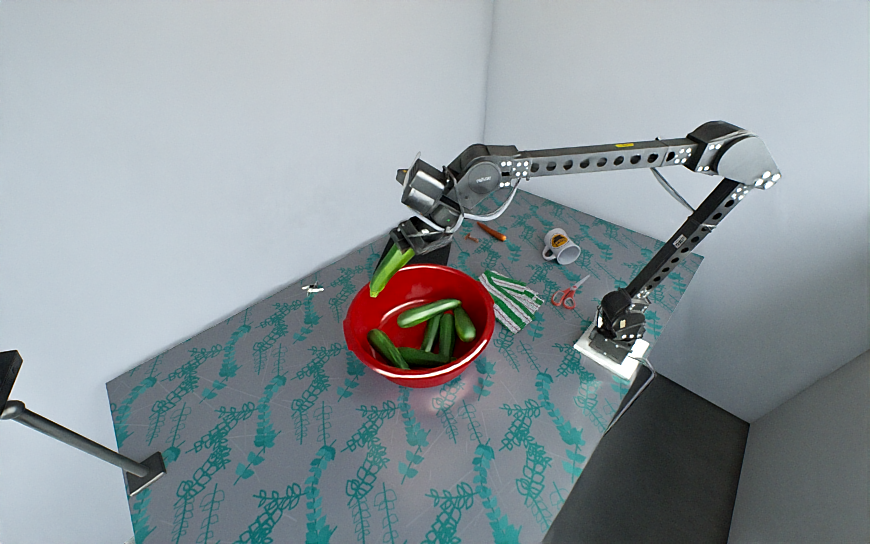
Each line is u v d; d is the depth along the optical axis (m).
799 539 0.873
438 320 0.903
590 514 1.204
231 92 0.796
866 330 1.015
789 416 1.213
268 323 0.970
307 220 1.117
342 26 0.916
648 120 1.133
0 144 0.581
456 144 1.524
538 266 1.144
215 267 0.959
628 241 1.246
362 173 1.199
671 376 1.602
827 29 0.788
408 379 0.675
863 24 0.751
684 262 1.142
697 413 1.482
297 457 0.683
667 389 1.575
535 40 1.256
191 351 0.899
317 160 1.044
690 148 0.482
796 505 0.947
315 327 0.954
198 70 0.732
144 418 0.755
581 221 1.363
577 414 0.738
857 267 0.959
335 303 1.028
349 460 0.676
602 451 1.369
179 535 0.587
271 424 0.737
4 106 0.566
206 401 0.784
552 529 1.173
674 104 1.062
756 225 1.073
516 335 0.914
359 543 0.572
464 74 1.355
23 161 0.609
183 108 0.743
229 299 1.038
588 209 1.459
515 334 0.917
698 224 0.585
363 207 1.278
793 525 0.917
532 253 1.203
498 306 0.959
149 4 0.635
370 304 0.905
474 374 0.823
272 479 0.652
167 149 0.755
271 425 0.736
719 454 1.349
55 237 0.685
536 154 0.489
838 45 0.788
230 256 0.977
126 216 0.755
